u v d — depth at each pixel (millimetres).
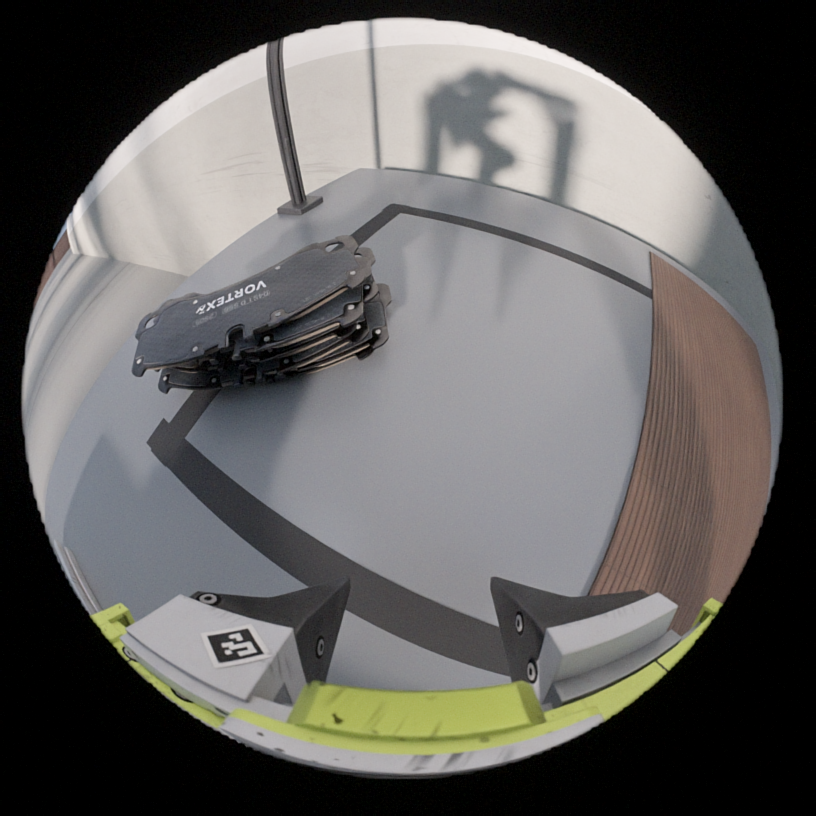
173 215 1293
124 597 131
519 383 231
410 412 220
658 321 271
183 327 183
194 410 225
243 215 1104
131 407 229
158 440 210
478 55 323
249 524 177
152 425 218
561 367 239
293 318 186
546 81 321
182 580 151
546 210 423
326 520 180
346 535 175
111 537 158
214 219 1199
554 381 232
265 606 67
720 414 201
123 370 258
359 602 152
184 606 52
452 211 401
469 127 522
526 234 366
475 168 613
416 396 227
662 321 272
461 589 155
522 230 372
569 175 509
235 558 164
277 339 183
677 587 127
